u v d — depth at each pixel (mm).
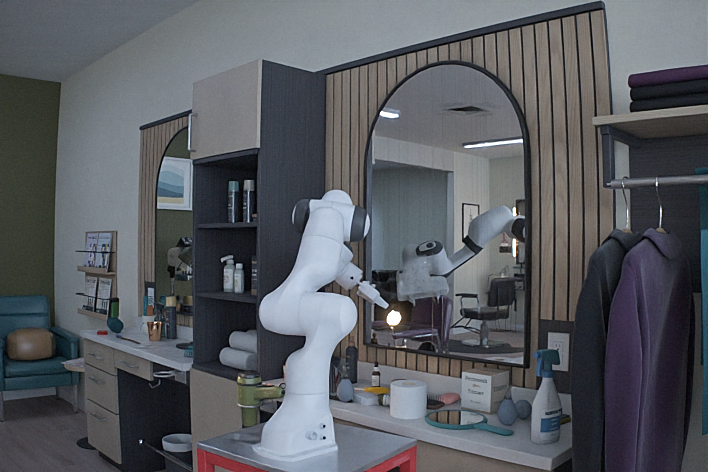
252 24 3083
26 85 4904
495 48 2052
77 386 4711
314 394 1502
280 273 2462
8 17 3496
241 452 1455
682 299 1479
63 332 4627
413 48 2295
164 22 3767
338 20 2635
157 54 3811
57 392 4873
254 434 1607
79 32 3889
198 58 3445
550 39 1902
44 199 5040
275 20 2948
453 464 1685
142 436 3357
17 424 4082
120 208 4117
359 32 2544
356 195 2502
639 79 1446
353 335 2498
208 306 2776
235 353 2596
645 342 1262
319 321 1485
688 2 1600
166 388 3483
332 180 2606
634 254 1280
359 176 2500
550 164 1904
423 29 2304
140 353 2986
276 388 2143
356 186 2503
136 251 3926
